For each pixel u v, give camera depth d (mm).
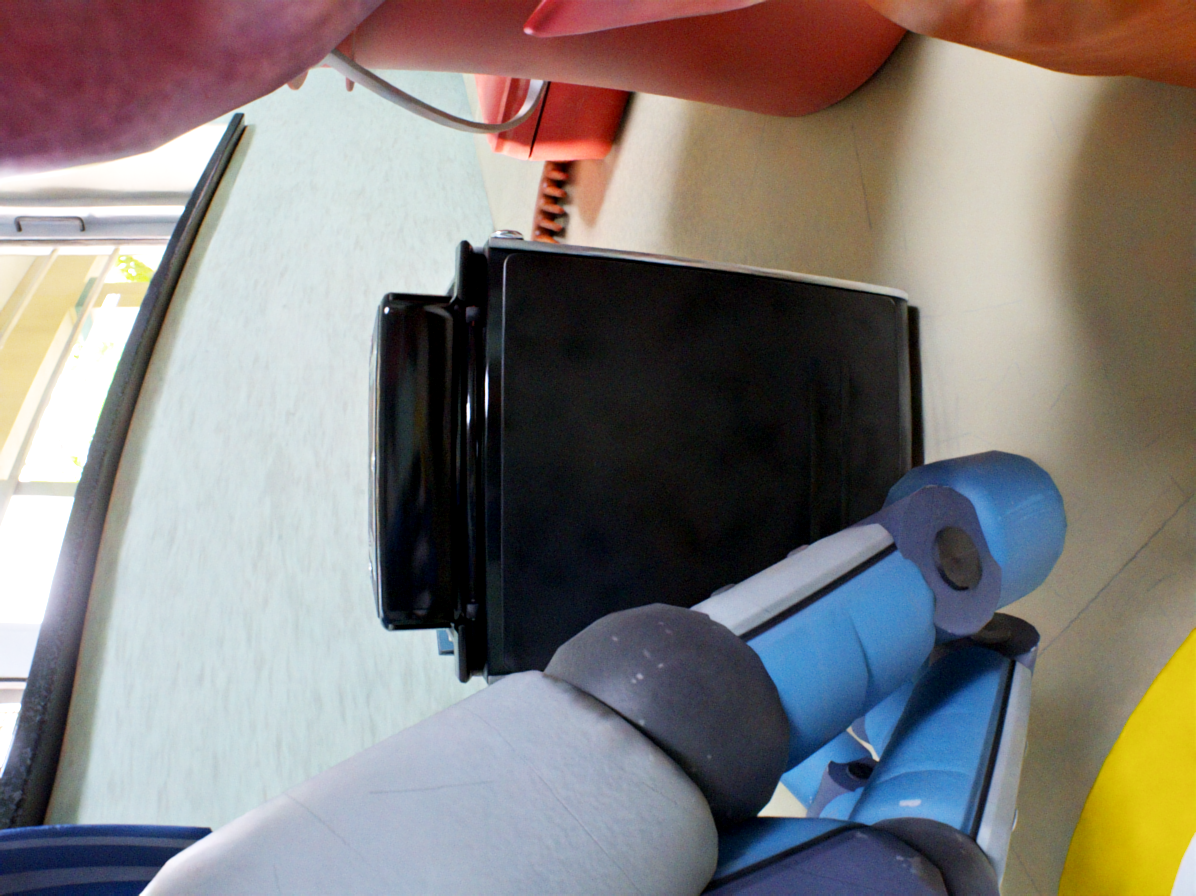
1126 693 116
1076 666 129
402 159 878
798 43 182
